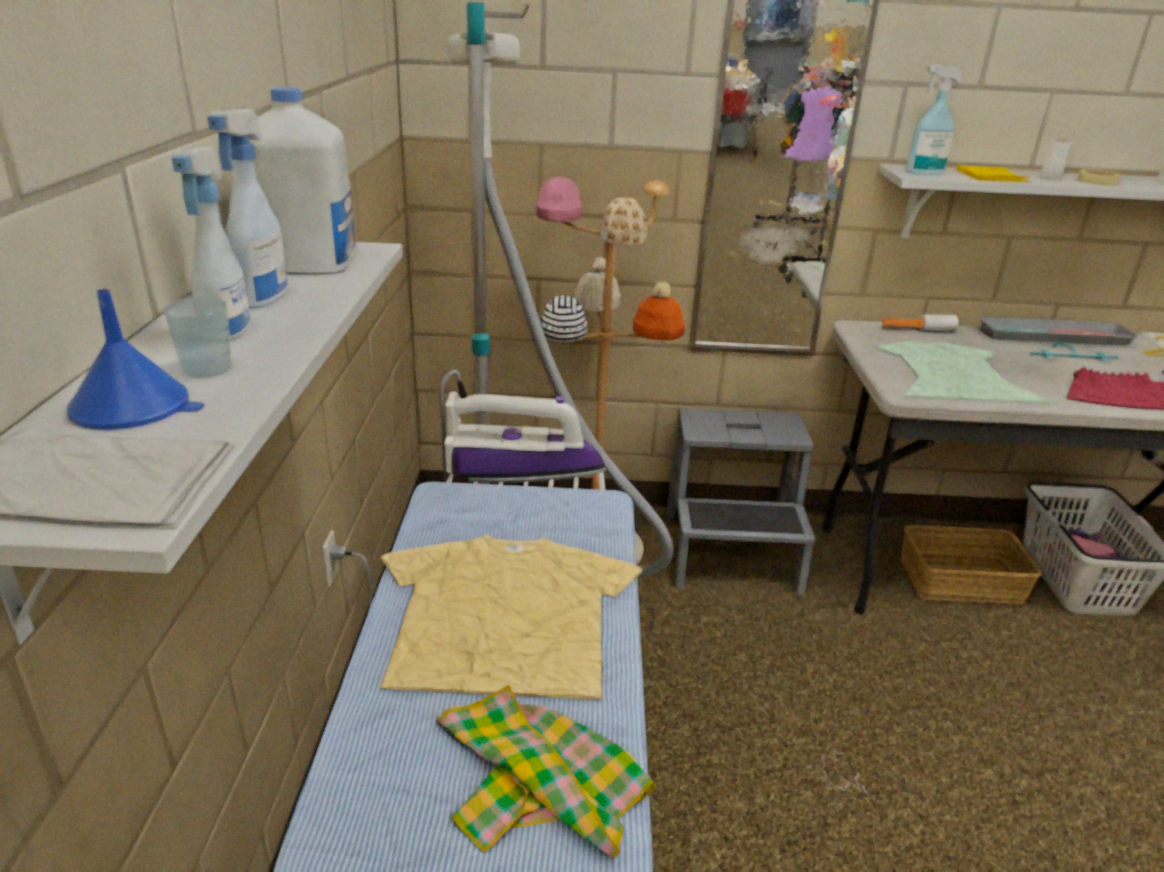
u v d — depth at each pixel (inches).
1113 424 84.15
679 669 91.04
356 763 37.36
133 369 33.64
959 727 85.37
